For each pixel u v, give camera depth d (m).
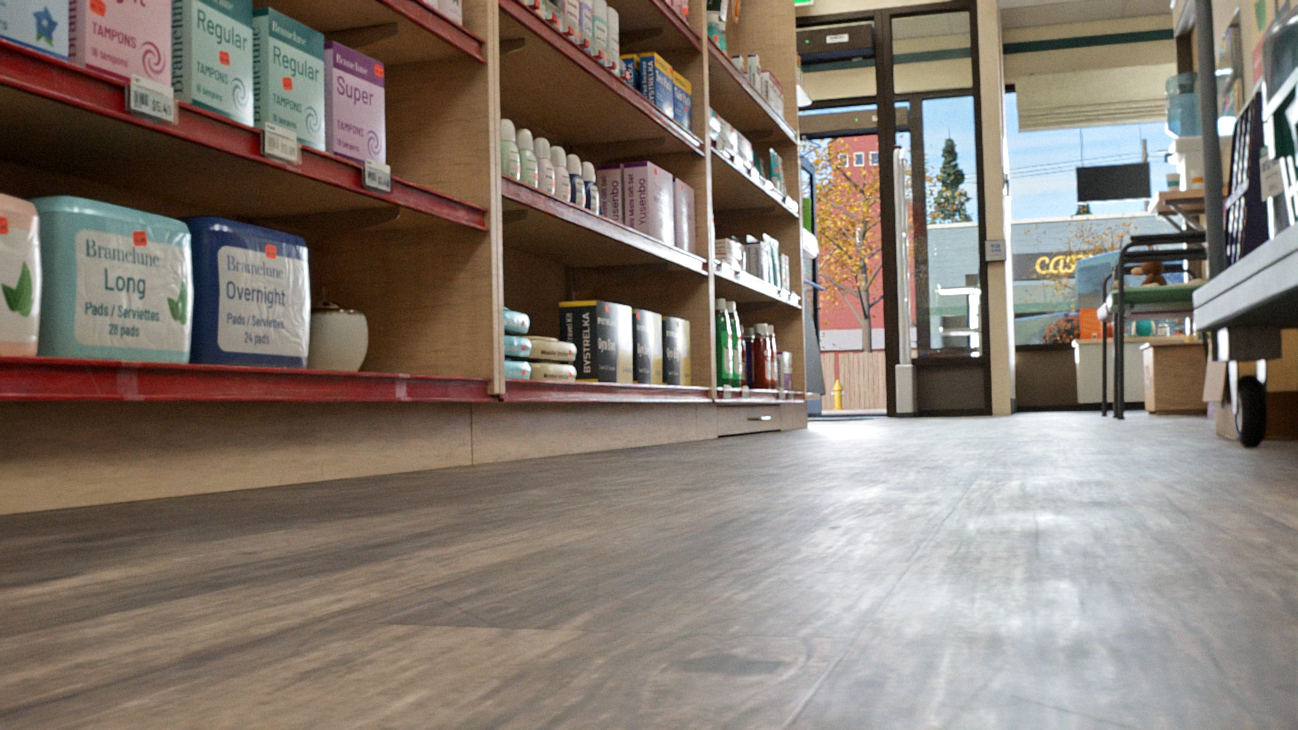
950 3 7.386
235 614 0.451
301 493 1.192
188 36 1.175
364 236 1.832
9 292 0.956
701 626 0.407
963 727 0.269
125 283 1.082
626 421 2.474
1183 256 4.810
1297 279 1.100
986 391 7.279
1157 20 9.006
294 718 0.292
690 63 2.990
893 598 0.455
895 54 9.547
